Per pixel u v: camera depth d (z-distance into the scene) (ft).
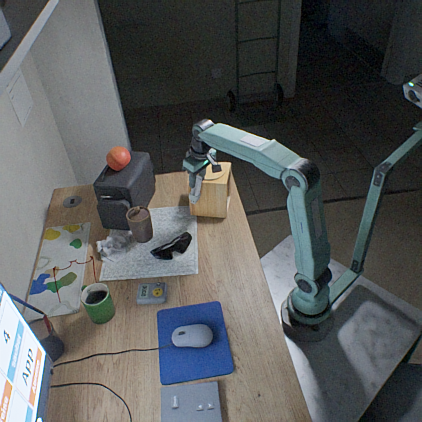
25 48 2.230
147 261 4.311
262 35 11.242
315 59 14.860
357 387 3.745
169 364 3.396
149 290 3.928
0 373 2.208
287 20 11.078
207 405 3.067
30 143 4.849
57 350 3.476
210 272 4.159
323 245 3.591
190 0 10.384
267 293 3.912
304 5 20.499
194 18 10.683
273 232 8.029
